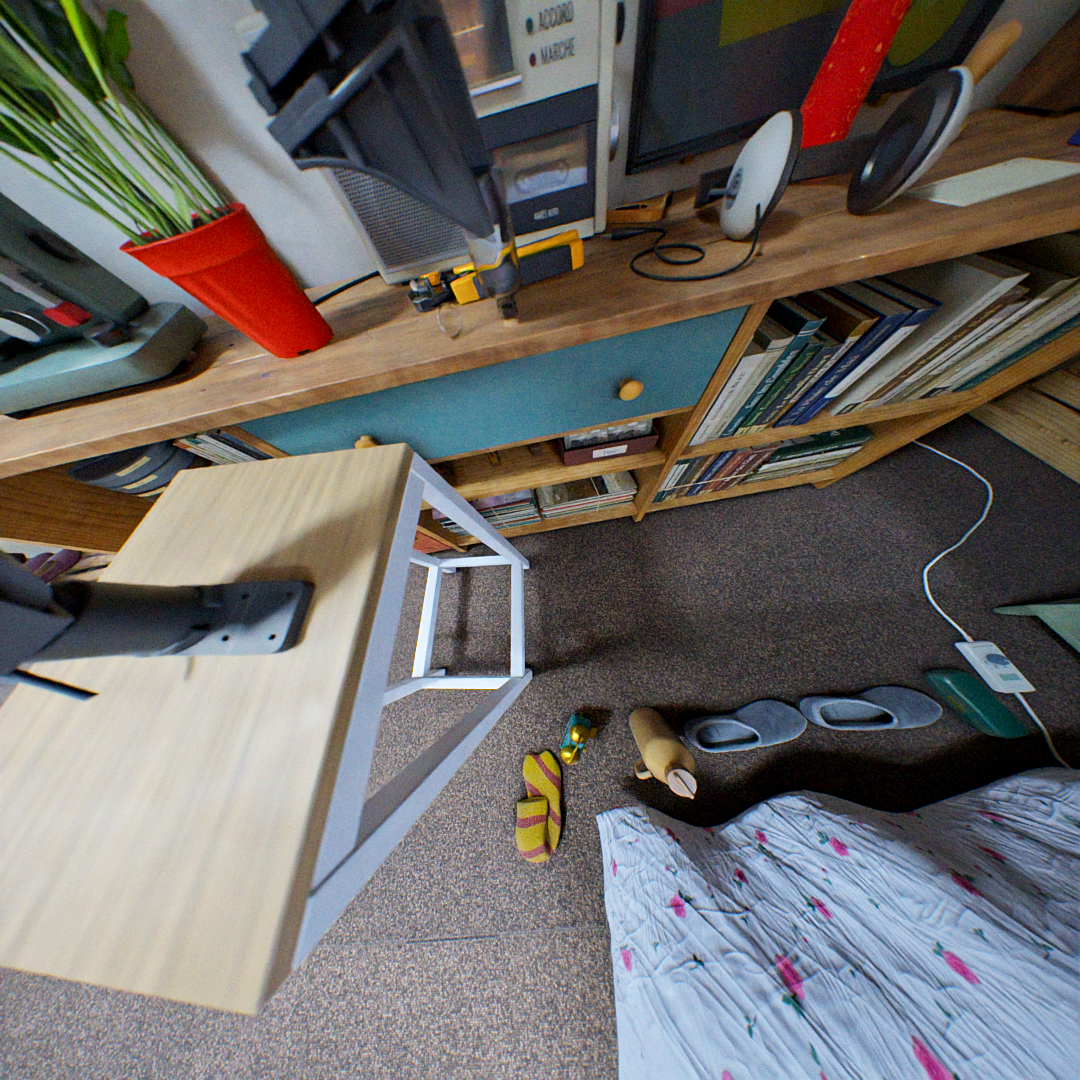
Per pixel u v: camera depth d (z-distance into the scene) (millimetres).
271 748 162
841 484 867
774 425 540
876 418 523
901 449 891
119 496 601
